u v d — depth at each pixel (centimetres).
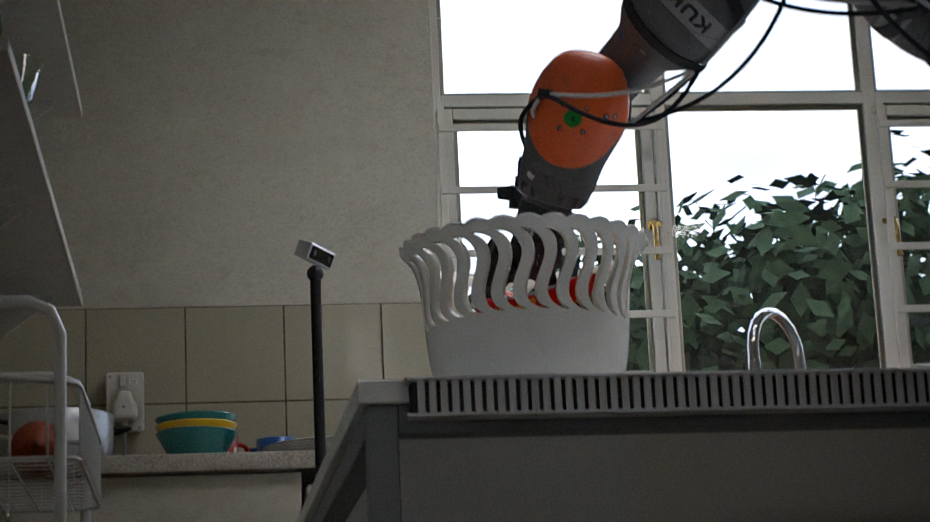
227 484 381.4
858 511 349.0
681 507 334.5
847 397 243.0
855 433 273.8
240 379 443.9
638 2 277.9
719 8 275.8
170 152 455.1
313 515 324.3
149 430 439.4
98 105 455.9
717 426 244.3
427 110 463.4
